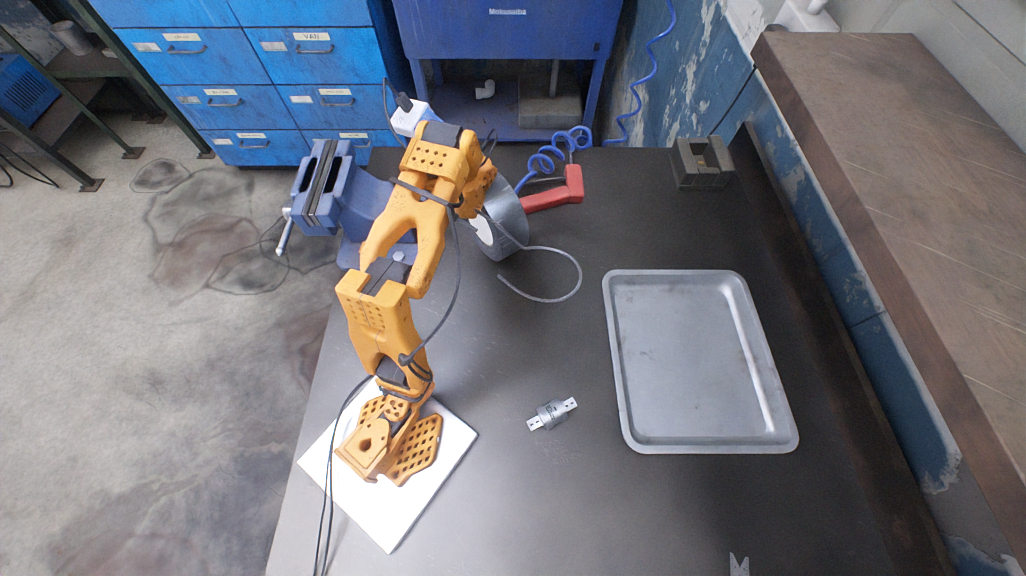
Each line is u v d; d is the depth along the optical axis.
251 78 1.445
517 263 0.610
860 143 0.328
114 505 1.202
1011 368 0.231
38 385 1.386
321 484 0.442
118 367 1.421
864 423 0.452
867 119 0.344
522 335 0.550
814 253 0.555
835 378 0.493
